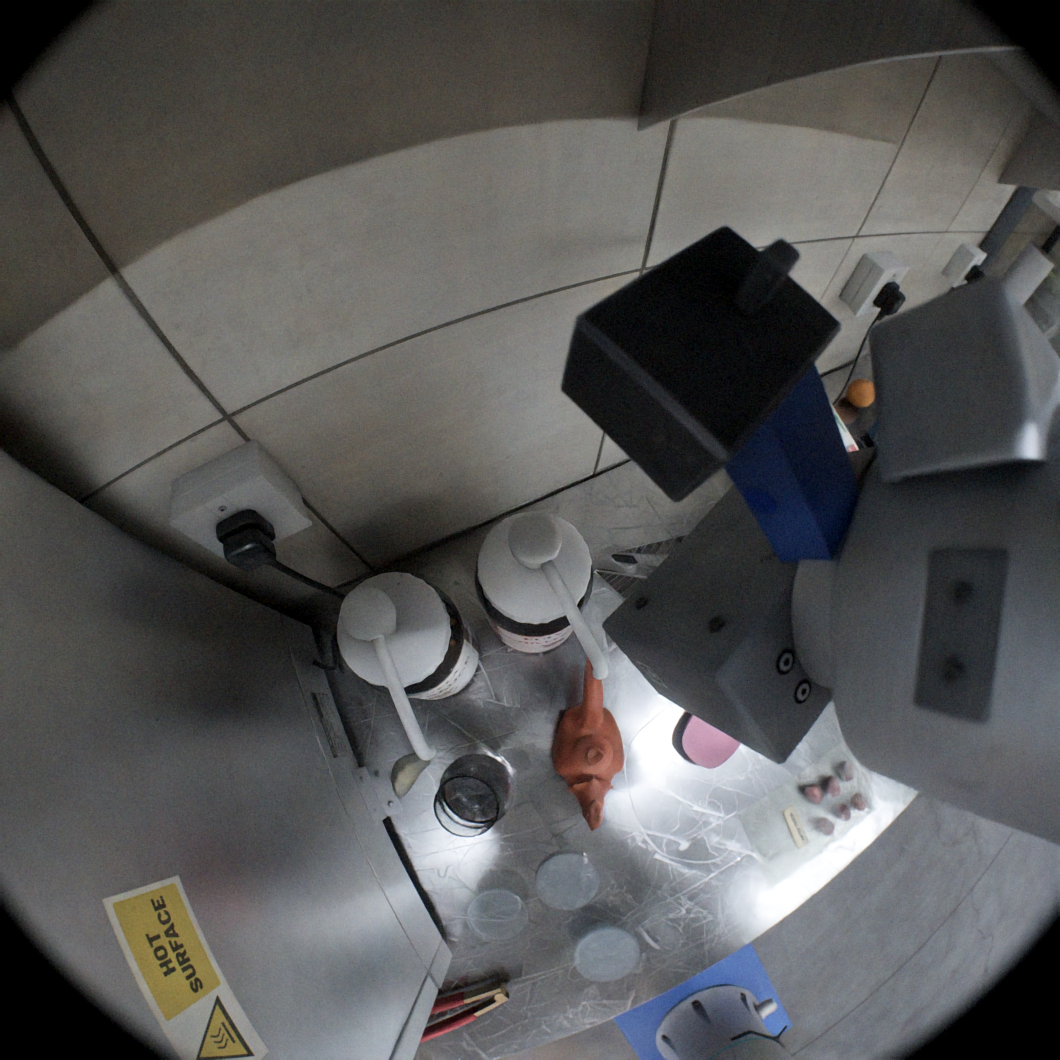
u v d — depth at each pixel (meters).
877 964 0.719
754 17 0.096
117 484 0.219
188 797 0.160
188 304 0.166
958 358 0.057
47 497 0.143
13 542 0.113
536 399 0.379
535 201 0.214
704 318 0.095
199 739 0.195
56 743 0.099
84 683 0.130
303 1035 0.105
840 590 0.082
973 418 0.054
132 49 0.064
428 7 0.106
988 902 0.720
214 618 0.274
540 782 0.405
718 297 0.097
